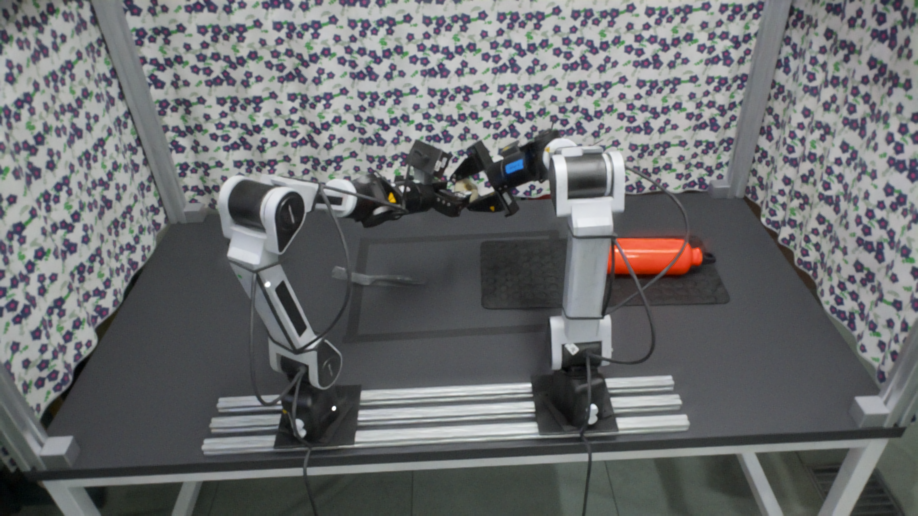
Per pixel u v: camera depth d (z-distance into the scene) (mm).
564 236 1555
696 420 1106
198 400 1174
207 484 1880
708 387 1164
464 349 1259
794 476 1844
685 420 1085
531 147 1125
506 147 1262
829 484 1829
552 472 1878
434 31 1440
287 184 850
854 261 1224
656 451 1110
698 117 1589
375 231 1596
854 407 1092
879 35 1131
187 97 1510
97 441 1107
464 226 1602
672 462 1893
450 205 1148
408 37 1447
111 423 1137
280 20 1428
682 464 1887
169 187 1588
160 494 1858
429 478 1874
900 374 1043
